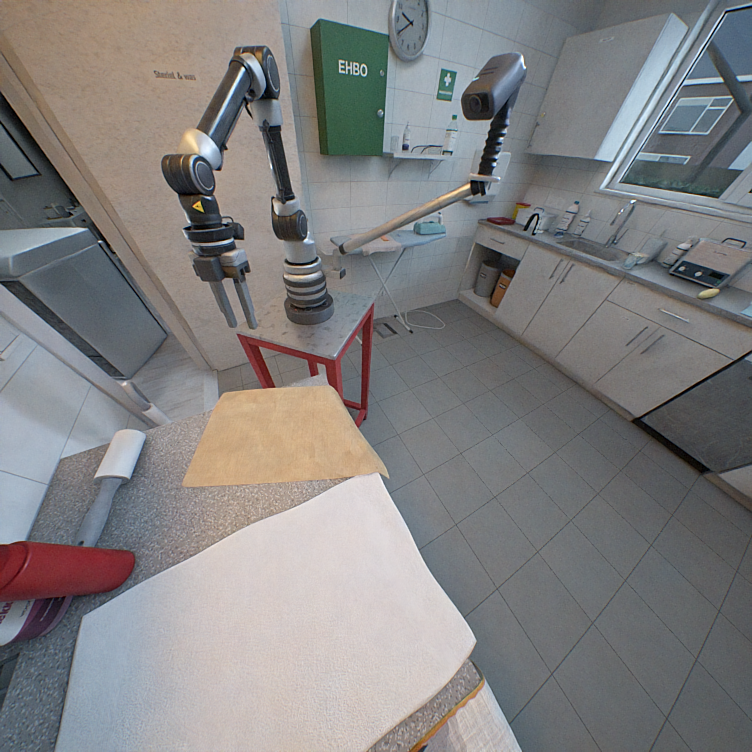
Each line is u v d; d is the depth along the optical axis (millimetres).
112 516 382
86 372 579
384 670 273
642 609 911
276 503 412
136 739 227
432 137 1478
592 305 1564
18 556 216
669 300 1221
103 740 225
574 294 1643
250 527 378
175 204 1065
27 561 219
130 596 309
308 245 625
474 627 881
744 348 1035
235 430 510
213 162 291
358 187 1503
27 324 464
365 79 1050
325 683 264
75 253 1338
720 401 1150
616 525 1141
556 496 1244
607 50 1243
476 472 1337
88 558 277
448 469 1347
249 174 1114
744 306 1088
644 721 706
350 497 420
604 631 867
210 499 411
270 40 851
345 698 256
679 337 1228
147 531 370
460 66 1269
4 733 224
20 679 251
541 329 1950
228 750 227
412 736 240
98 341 1485
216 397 1656
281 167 473
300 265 649
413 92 1268
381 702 254
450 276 2493
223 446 483
